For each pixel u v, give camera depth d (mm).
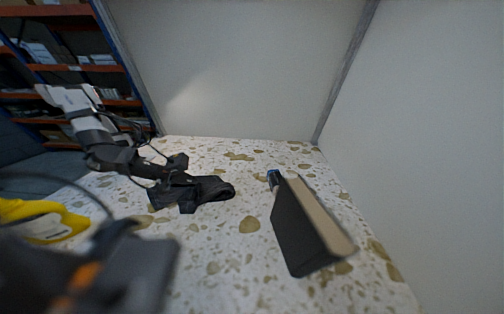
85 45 1518
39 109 1891
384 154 389
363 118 488
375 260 337
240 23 562
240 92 746
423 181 290
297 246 251
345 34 554
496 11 218
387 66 411
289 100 750
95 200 165
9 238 66
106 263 103
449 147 256
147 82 758
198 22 572
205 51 637
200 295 281
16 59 1685
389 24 421
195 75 711
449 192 249
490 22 223
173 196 501
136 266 103
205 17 560
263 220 426
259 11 534
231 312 261
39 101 1995
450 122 258
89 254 142
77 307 84
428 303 261
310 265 217
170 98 808
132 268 102
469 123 234
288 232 286
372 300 277
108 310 79
